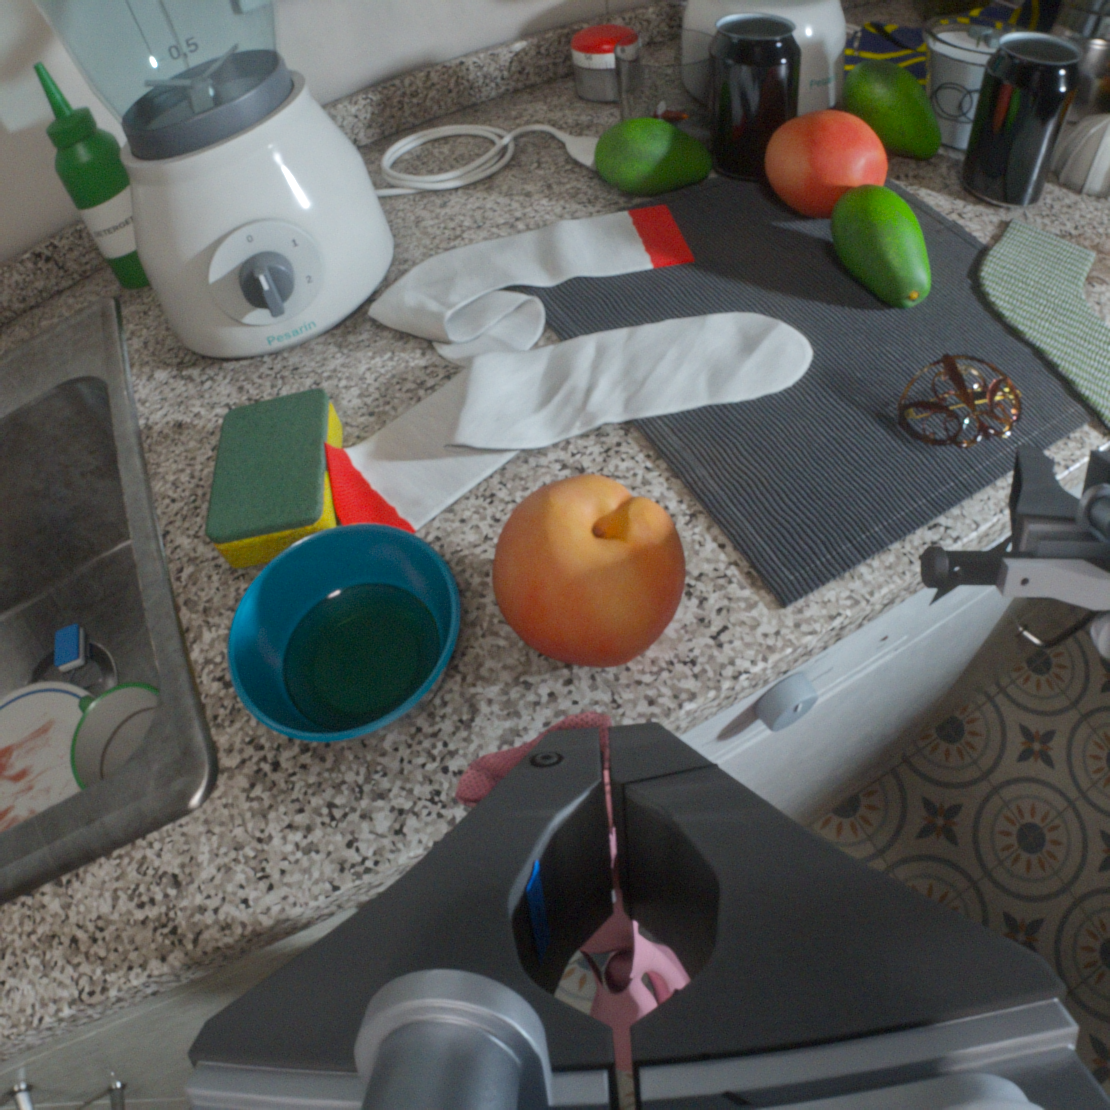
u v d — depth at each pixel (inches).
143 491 17.96
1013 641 35.25
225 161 15.95
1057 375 16.22
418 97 25.75
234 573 16.37
